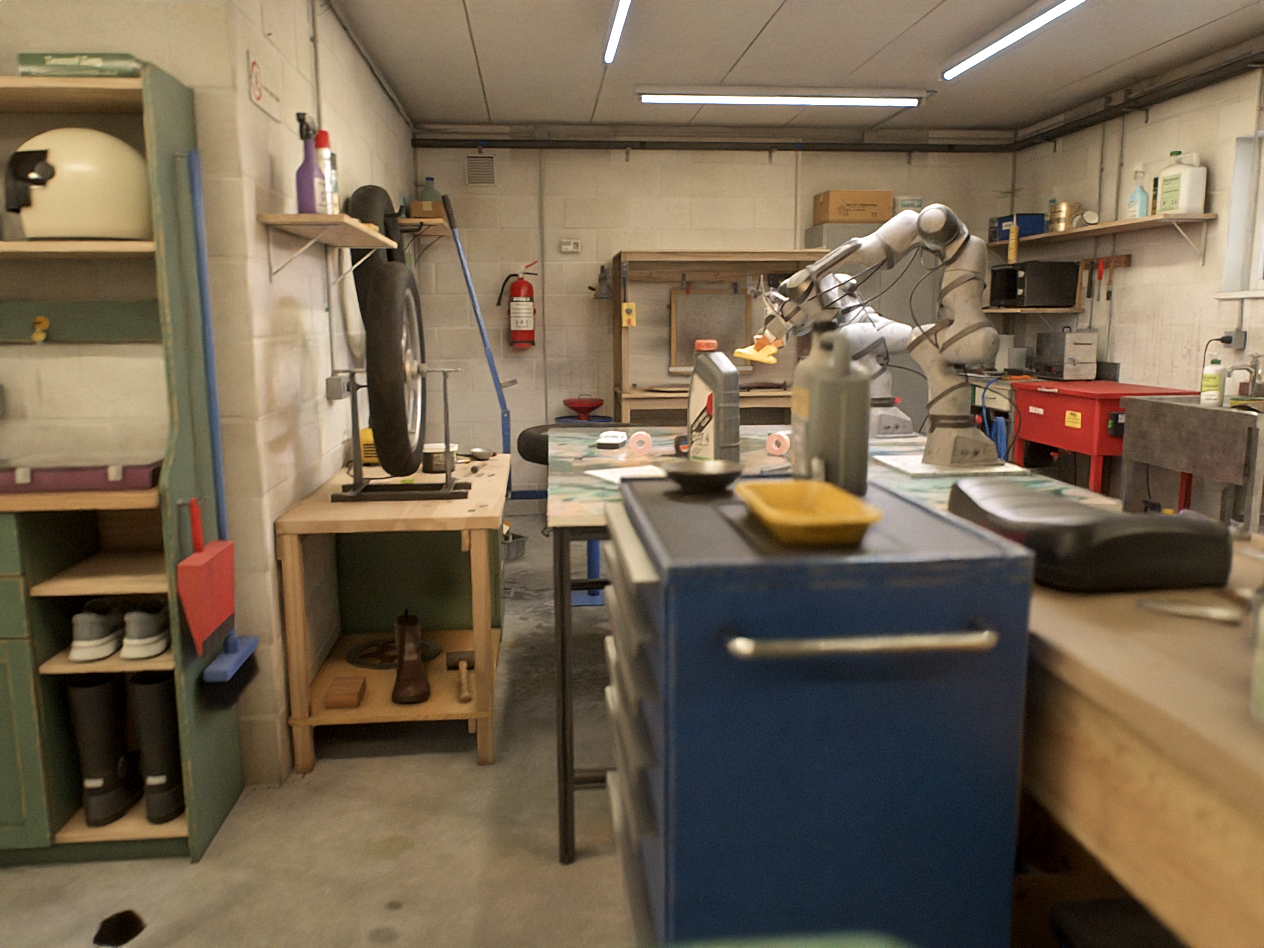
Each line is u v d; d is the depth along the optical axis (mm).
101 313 2456
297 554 2690
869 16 3949
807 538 1300
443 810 2574
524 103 5499
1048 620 1353
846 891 1273
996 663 1241
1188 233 4736
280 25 2865
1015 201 6425
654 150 6194
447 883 2241
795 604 1204
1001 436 5288
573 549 5484
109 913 2135
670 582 1185
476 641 2775
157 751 2313
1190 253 4726
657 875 1351
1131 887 1156
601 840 2421
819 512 1516
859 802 1254
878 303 6052
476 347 6285
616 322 6274
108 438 2525
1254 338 4317
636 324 6193
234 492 2576
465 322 6255
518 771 2794
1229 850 989
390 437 2749
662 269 6154
